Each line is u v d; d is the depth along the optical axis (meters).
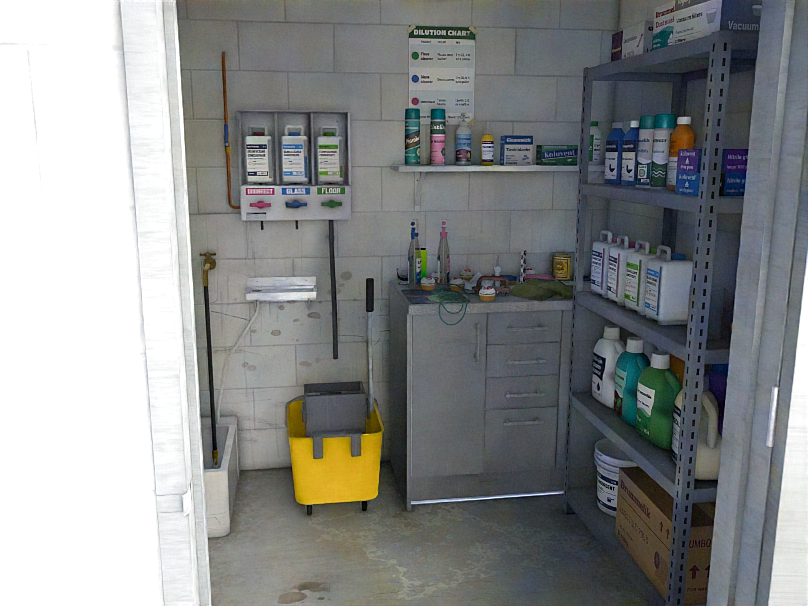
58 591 1.065
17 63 0.920
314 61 3.180
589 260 3.557
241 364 3.395
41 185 0.952
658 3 2.985
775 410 1.176
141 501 1.057
